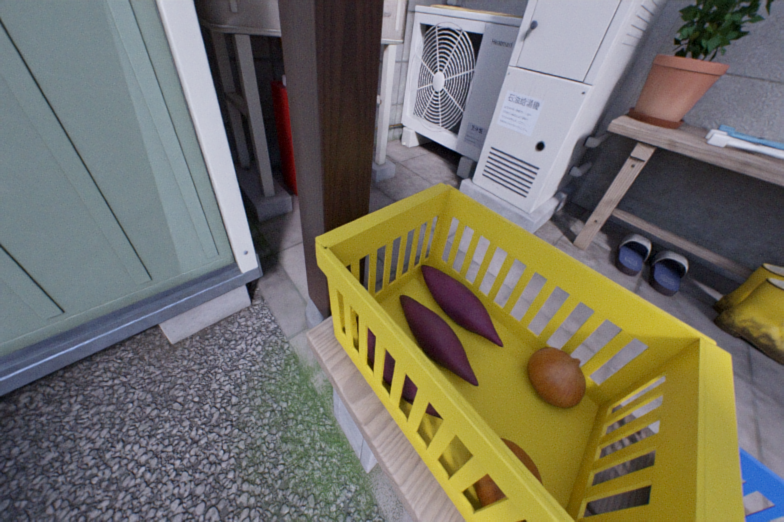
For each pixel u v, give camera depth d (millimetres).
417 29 1417
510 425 348
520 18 1052
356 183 419
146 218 459
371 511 445
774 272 789
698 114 994
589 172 1307
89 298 459
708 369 253
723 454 199
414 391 328
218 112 428
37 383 521
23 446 453
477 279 479
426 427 335
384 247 950
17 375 414
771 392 705
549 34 849
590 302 351
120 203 426
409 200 419
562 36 826
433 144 1807
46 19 303
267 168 928
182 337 614
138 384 541
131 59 359
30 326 423
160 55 377
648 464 338
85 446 462
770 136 893
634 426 283
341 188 403
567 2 793
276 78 1110
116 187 413
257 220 977
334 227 433
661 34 1002
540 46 876
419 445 305
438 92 1476
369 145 399
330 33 284
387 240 397
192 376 565
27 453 447
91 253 431
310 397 561
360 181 423
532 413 363
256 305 711
